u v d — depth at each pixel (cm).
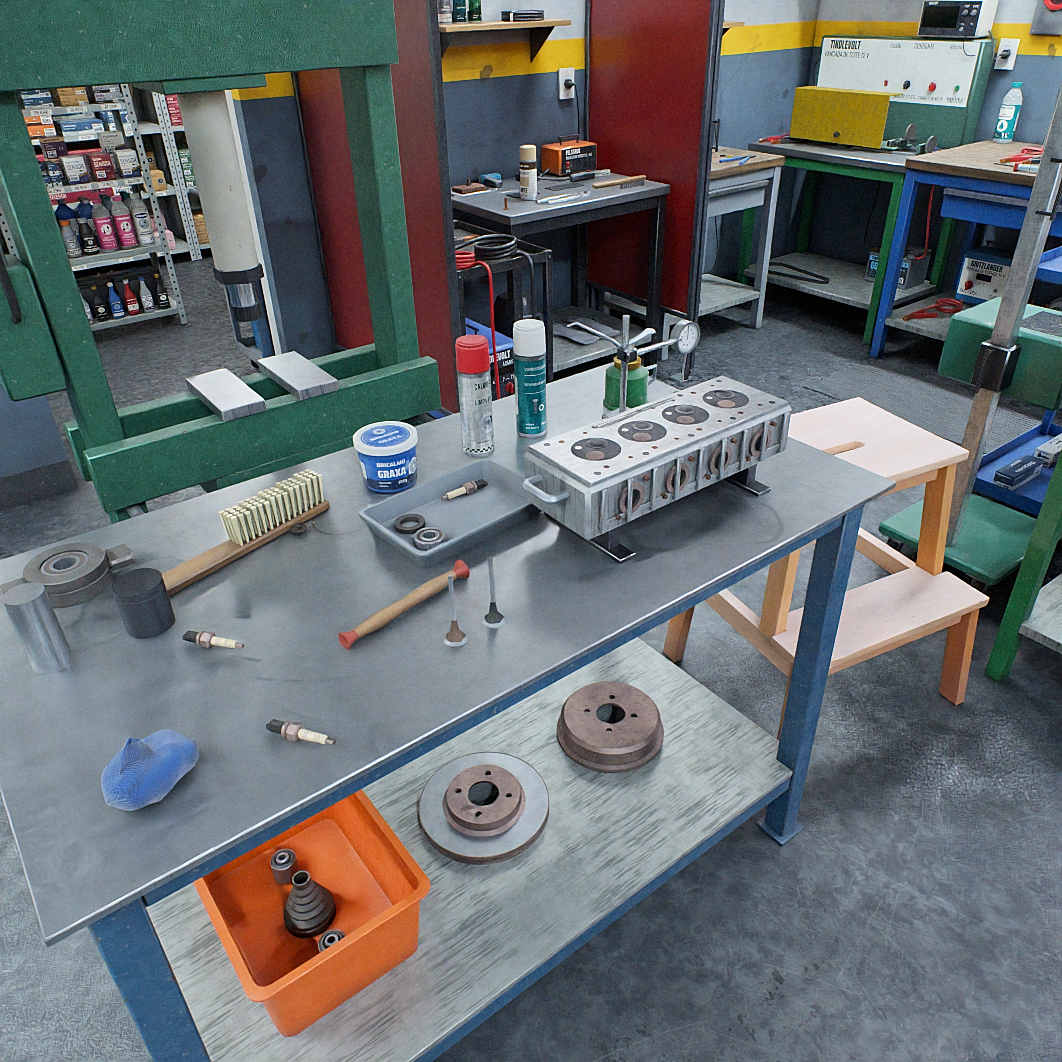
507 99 368.2
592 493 115.6
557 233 413.9
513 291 338.2
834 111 418.1
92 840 85.5
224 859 90.4
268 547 129.3
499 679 103.8
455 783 169.6
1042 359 222.0
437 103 244.9
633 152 379.7
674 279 385.9
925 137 422.2
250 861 160.4
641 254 397.2
